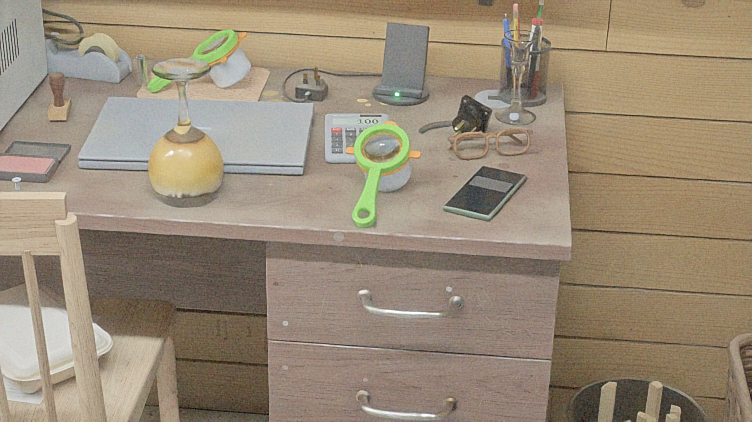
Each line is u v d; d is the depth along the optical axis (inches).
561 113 88.17
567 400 104.60
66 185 77.64
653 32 90.66
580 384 103.82
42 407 77.84
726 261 97.86
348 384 79.06
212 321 104.49
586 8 90.36
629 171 95.40
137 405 78.97
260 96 89.61
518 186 78.16
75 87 90.30
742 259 97.66
